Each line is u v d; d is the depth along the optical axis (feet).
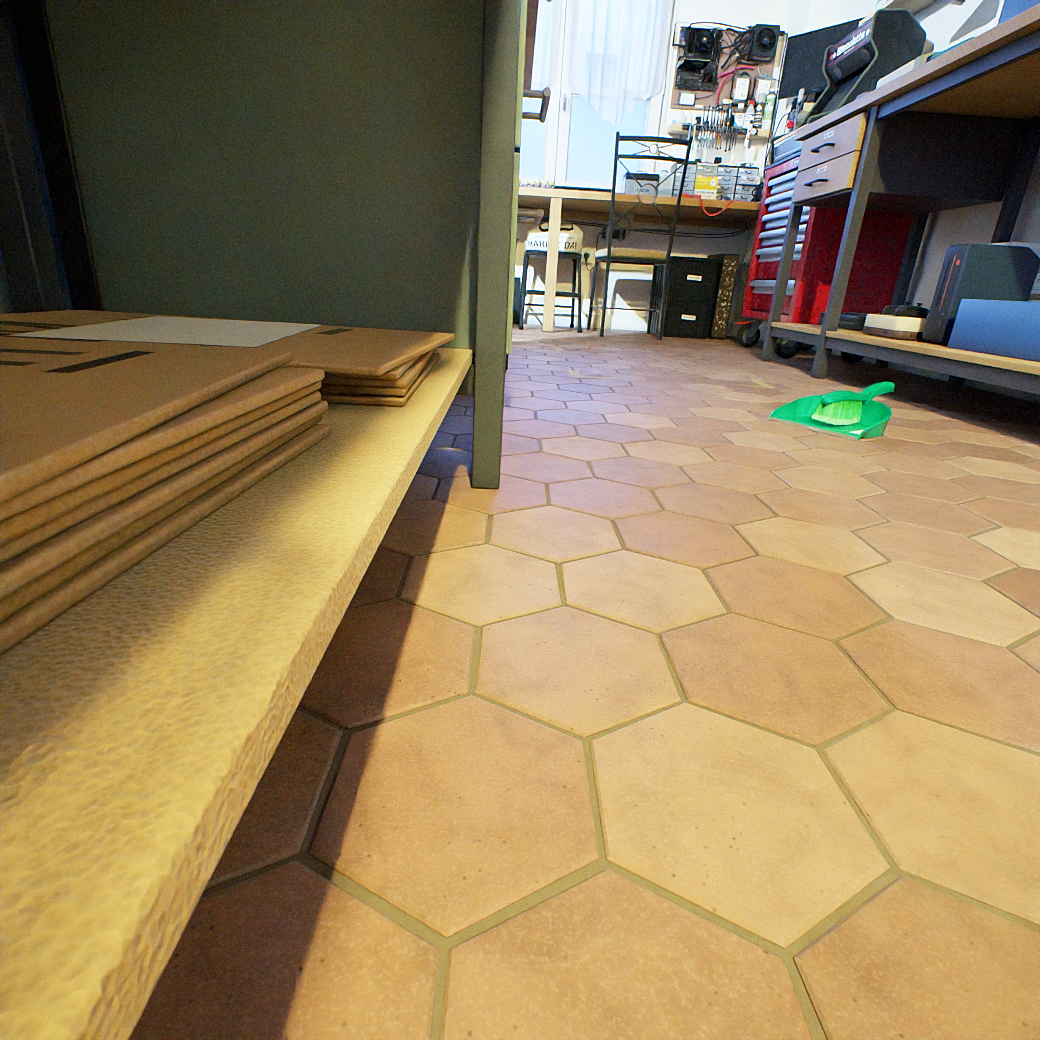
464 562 2.123
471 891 0.986
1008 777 1.297
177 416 0.735
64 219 2.696
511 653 1.621
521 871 1.025
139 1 2.429
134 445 0.629
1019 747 1.400
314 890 0.974
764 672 1.605
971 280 5.671
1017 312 4.883
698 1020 0.831
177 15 2.447
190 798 0.371
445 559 2.135
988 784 1.274
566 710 1.418
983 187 6.860
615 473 3.229
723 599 1.988
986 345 5.181
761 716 1.437
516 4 2.187
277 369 1.125
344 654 1.573
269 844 1.046
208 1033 0.786
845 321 7.854
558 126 12.349
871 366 9.239
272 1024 0.799
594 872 1.042
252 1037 0.784
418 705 1.410
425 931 0.932
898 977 0.899
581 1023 0.820
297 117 2.582
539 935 0.927
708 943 0.930
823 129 7.509
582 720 1.389
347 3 2.441
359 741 1.286
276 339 1.745
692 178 12.411
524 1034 0.805
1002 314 5.029
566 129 12.308
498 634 1.703
